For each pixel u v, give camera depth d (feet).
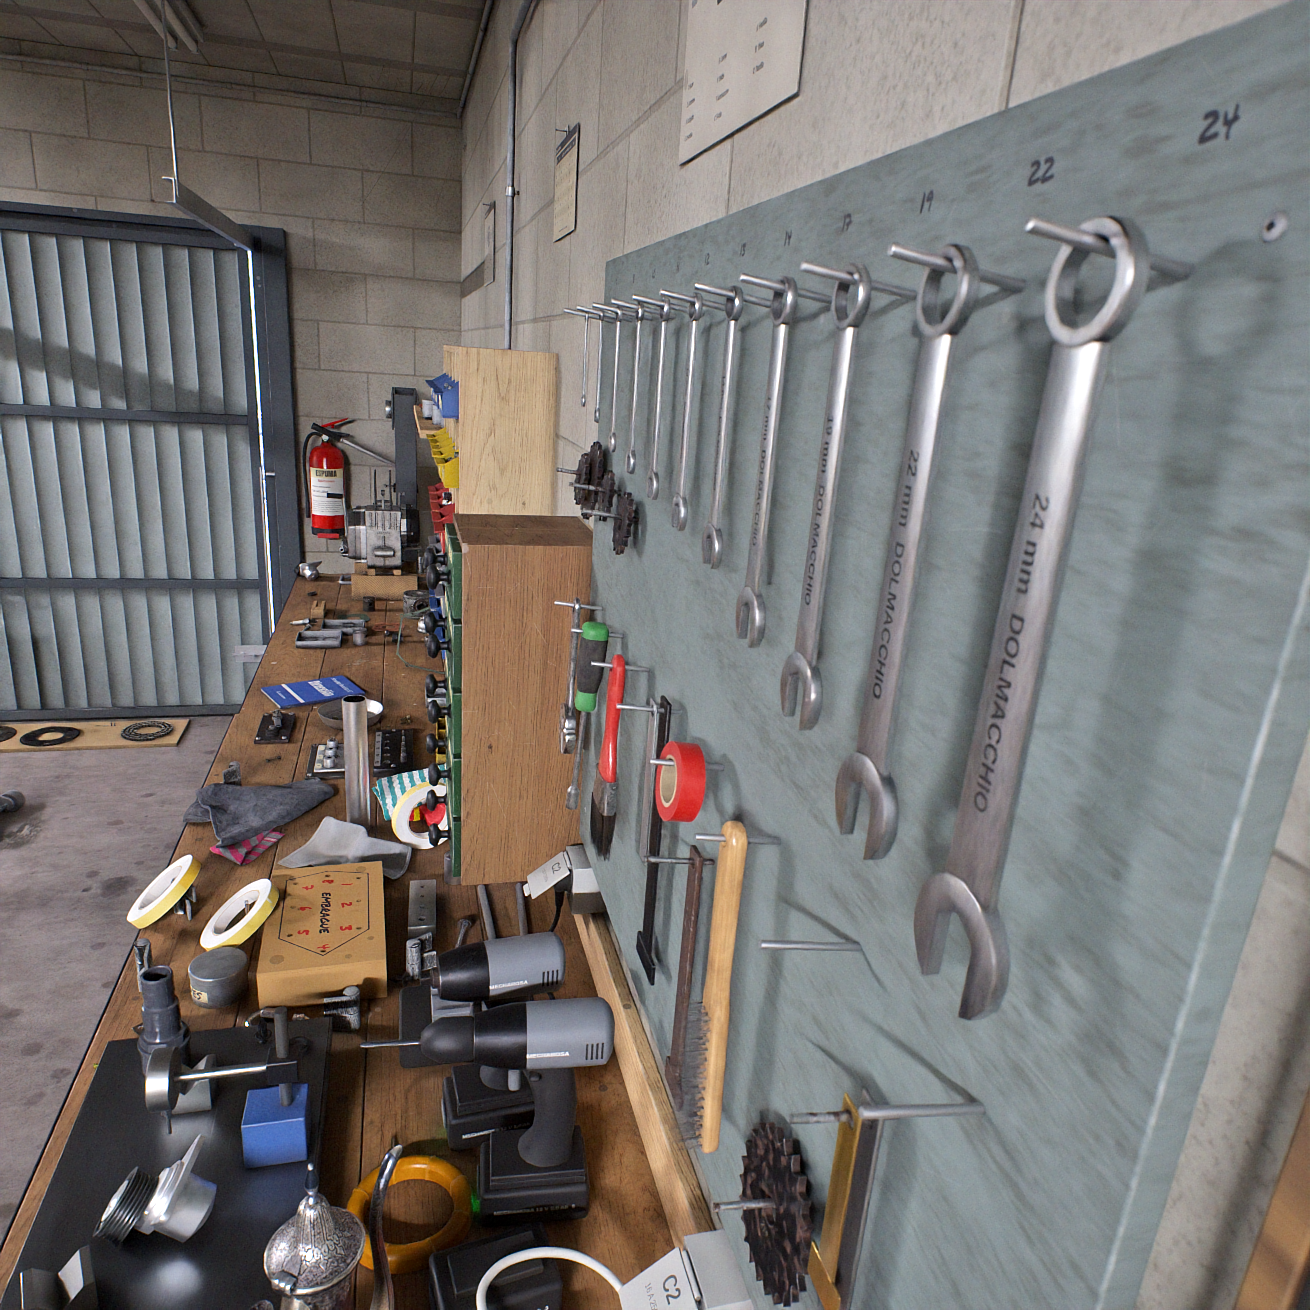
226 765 6.269
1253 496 0.906
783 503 2.019
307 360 13.260
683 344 2.707
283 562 13.723
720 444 2.058
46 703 13.994
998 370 1.288
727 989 2.127
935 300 1.255
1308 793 0.962
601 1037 2.968
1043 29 1.335
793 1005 2.012
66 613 13.675
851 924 1.743
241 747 6.555
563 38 5.087
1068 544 0.999
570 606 3.835
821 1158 1.887
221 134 12.176
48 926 9.277
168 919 4.603
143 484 13.397
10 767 12.469
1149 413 1.030
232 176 12.350
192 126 12.071
